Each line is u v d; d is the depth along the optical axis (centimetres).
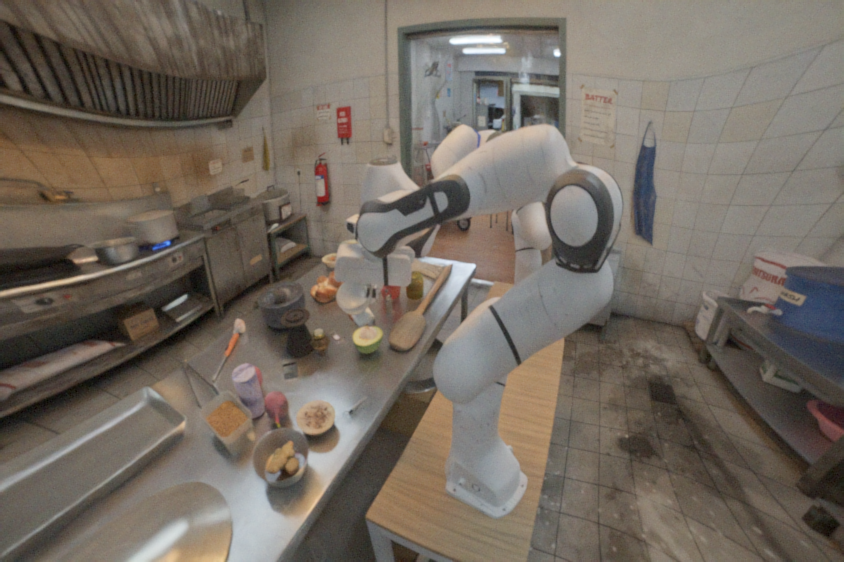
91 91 212.8
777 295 200.1
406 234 61.3
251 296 332.8
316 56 327.6
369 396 96.9
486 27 257.5
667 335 251.2
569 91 244.8
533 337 54.6
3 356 213.9
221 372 102.1
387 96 310.8
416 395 152.8
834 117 192.6
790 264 195.5
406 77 302.5
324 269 172.7
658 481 145.7
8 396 187.2
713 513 135.0
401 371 106.4
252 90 291.5
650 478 147.4
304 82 344.8
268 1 327.4
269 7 329.5
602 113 238.7
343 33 306.2
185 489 64.2
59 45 197.8
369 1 283.5
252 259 323.5
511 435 90.4
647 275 263.2
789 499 144.8
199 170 298.8
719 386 198.0
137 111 234.4
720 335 220.0
